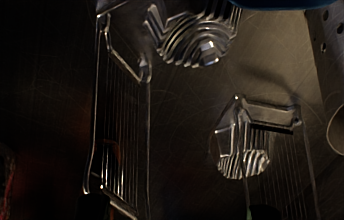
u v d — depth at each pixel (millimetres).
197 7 357
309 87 483
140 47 420
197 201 671
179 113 507
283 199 682
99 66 444
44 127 515
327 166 609
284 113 508
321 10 337
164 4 364
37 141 536
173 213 697
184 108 501
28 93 469
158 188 635
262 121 483
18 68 440
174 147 558
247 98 492
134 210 370
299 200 665
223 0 367
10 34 406
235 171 559
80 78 456
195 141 550
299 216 660
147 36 410
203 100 491
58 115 500
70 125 515
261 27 414
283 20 409
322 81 333
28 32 405
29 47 419
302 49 438
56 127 516
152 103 491
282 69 459
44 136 529
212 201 673
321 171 622
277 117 513
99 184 508
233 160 556
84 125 516
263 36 423
